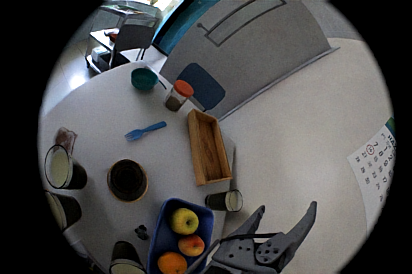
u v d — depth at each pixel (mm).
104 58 482
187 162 351
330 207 133
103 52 425
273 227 227
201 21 528
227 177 417
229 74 890
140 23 1026
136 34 370
